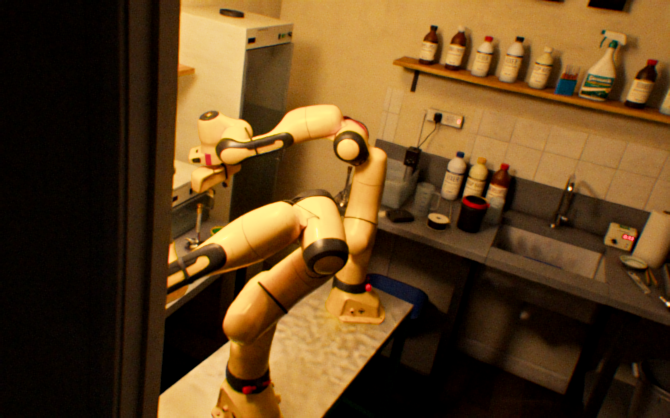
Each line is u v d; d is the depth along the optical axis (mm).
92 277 917
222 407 1571
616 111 2376
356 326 2057
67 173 864
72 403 1040
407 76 2845
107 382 987
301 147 3213
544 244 2691
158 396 1124
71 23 770
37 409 1086
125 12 747
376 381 2882
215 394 1662
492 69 2679
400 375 2952
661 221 2405
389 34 2816
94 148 827
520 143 2728
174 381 2249
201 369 1743
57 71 807
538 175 2743
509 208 2831
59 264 937
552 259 2699
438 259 3095
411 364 2700
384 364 3008
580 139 2623
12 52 827
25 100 848
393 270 3228
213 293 2525
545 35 2552
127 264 899
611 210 2653
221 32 2094
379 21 2815
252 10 2748
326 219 1276
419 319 3042
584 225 2719
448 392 2900
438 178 2925
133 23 757
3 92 860
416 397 2829
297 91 3112
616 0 2370
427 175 2943
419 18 2736
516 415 2841
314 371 1811
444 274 3109
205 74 2179
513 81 2558
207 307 2566
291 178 3305
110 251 884
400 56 2828
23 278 983
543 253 2706
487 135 2776
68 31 776
